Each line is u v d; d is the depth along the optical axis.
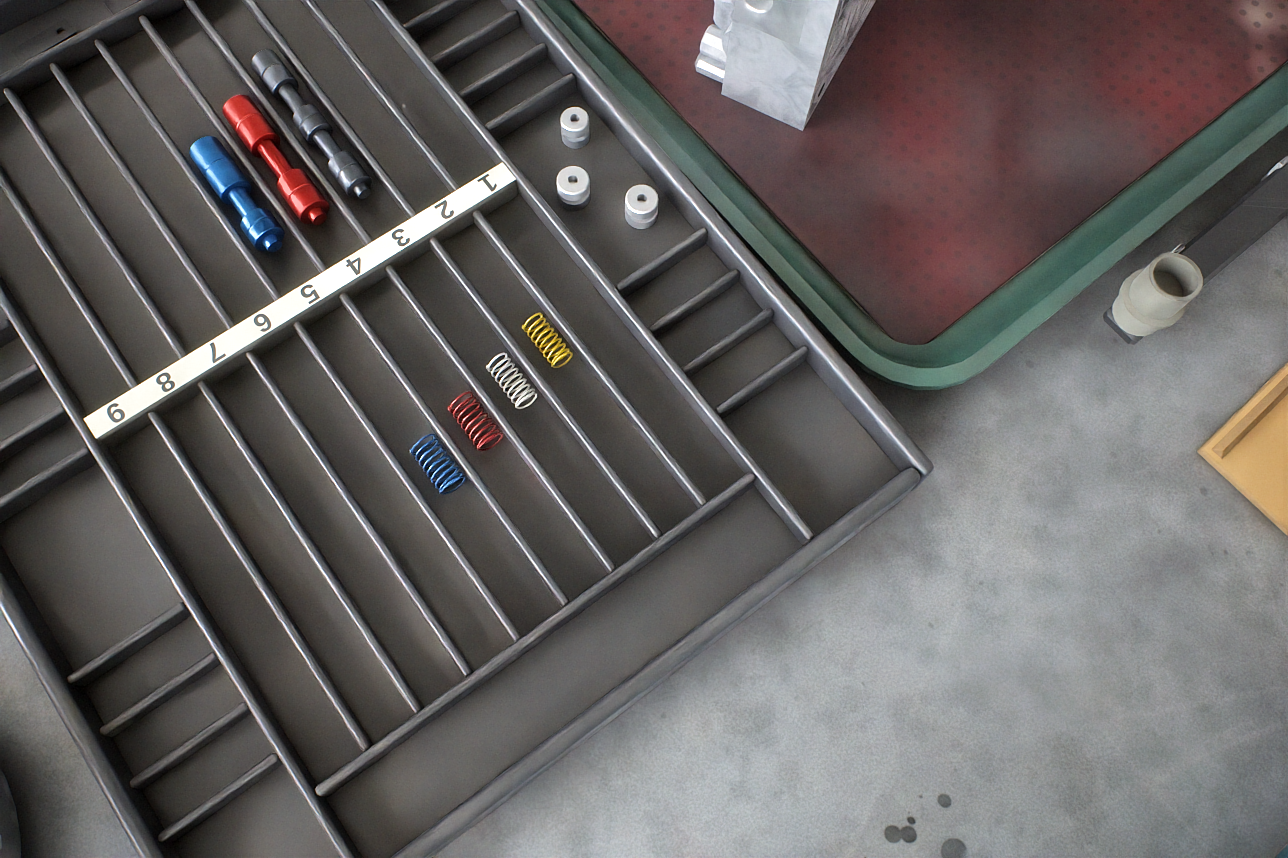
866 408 0.425
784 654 0.424
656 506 0.426
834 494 0.429
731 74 0.483
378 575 0.414
